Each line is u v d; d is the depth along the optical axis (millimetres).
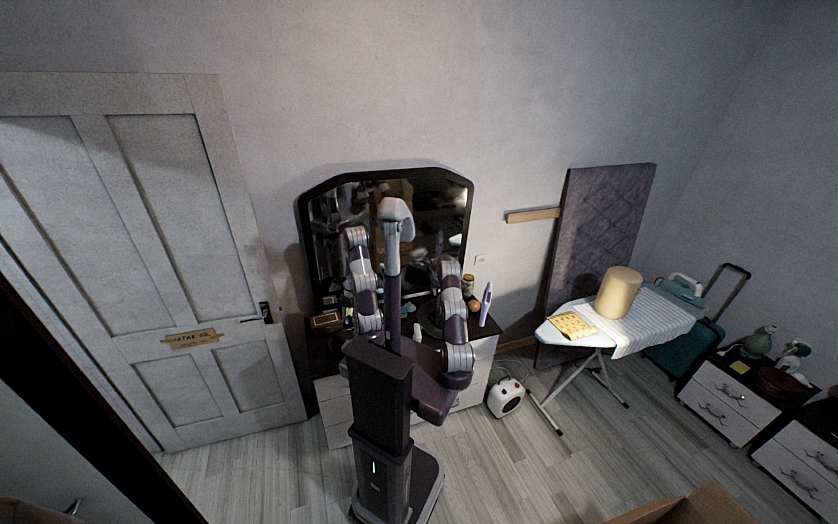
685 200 2485
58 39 1017
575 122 1827
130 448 663
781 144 1939
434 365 1196
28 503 540
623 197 2152
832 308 1845
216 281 1478
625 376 2602
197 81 1065
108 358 1508
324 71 1303
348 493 1837
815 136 1805
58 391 543
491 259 2188
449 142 1642
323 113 1382
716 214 2309
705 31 1790
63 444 601
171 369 1663
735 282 2265
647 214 2490
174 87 1056
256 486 1851
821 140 1786
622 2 1551
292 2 1158
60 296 1297
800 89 1830
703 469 2004
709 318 2455
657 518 1113
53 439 588
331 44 1263
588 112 1820
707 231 2379
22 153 1039
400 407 986
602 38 1615
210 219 1325
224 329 1613
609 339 1722
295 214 1577
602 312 1843
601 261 2314
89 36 1036
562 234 2122
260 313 1625
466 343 1083
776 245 2032
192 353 1633
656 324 1834
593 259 2279
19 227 1132
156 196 1222
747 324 2237
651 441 2149
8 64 1009
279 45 1211
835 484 1661
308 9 1183
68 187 1124
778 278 2047
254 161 1393
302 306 1880
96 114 1033
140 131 1102
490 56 1484
